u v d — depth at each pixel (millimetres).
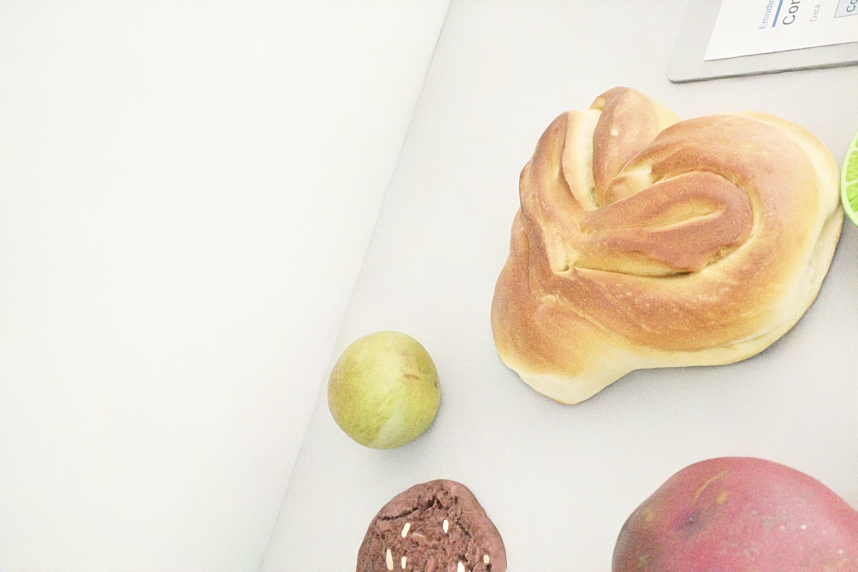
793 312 287
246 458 455
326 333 491
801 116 333
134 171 408
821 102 329
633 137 333
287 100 469
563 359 327
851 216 282
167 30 419
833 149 318
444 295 441
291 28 470
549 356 329
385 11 517
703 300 287
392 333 395
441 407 410
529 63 469
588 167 351
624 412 336
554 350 327
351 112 500
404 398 375
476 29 519
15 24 370
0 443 369
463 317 424
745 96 356
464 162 474
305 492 457
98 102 396
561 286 324
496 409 384
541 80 455
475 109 487
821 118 327
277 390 468
